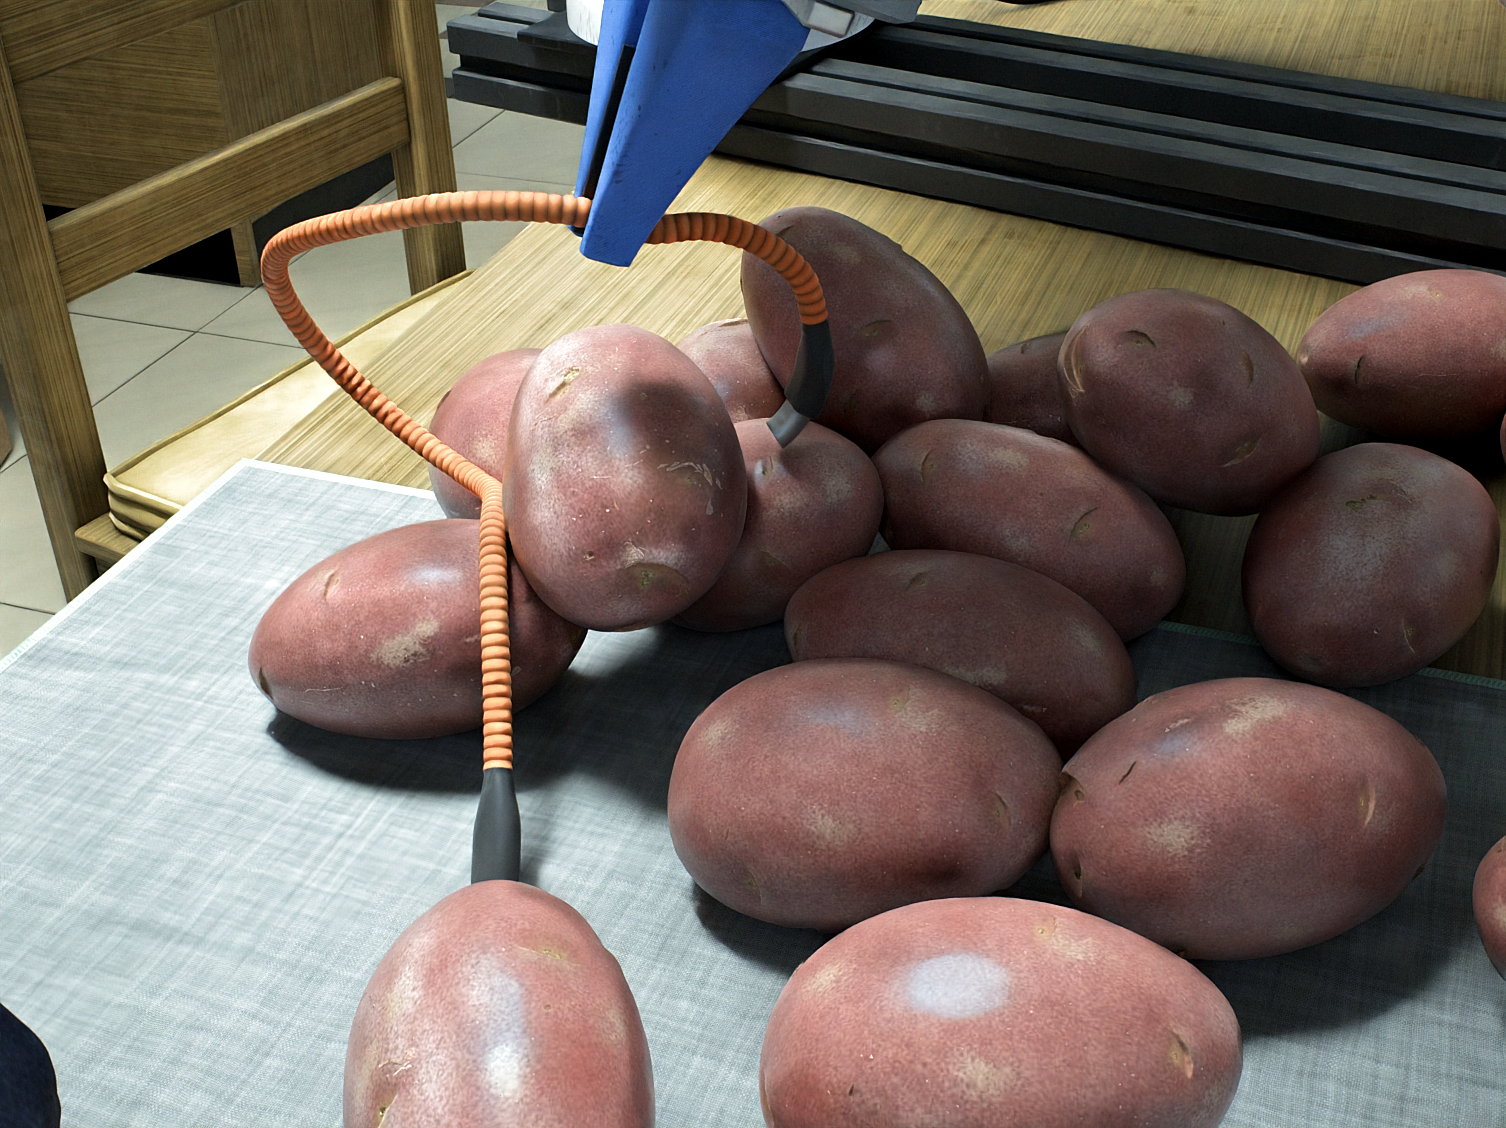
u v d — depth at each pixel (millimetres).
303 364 1323
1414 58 956
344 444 646
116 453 2225
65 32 1114
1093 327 495
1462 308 585
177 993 427
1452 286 592
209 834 473
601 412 457
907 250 771
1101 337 490
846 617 465
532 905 361
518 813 443
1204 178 742
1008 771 411
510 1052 332
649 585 449
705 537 451
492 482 504
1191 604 548
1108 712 453
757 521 484
